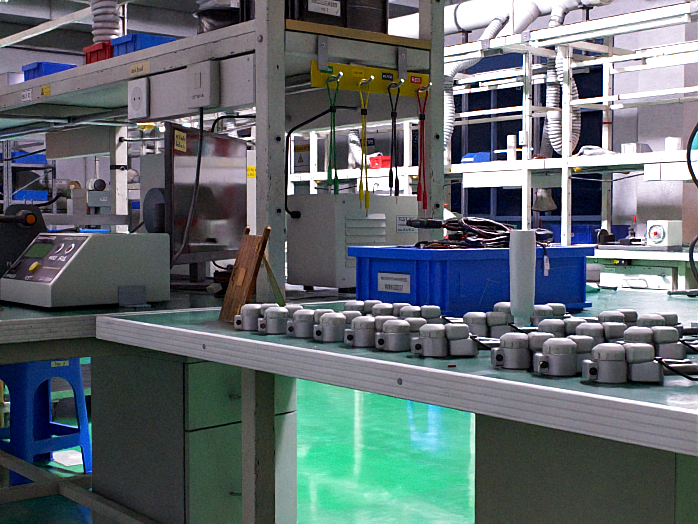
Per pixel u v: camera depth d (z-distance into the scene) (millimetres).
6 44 3864
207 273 2543
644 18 5071
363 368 1092
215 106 1961
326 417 4990
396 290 1605
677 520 1558
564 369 976
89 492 2971
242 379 1611
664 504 1571
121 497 2914
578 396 873
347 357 1114
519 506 1798
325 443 4406
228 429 2802
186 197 2121
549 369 981
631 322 1293
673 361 1004
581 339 992
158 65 2141
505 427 1818
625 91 9305
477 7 7025
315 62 1895
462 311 1542
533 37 5618
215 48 1969
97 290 1730
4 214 1902
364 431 4657
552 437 1736
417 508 3408
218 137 2302
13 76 3415
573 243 6440
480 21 7046
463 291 1552
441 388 1001
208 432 2751
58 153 3495
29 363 3694
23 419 3669
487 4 6955
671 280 4889
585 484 1686
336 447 4326
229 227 2378
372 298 1660
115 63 2288
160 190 2606
